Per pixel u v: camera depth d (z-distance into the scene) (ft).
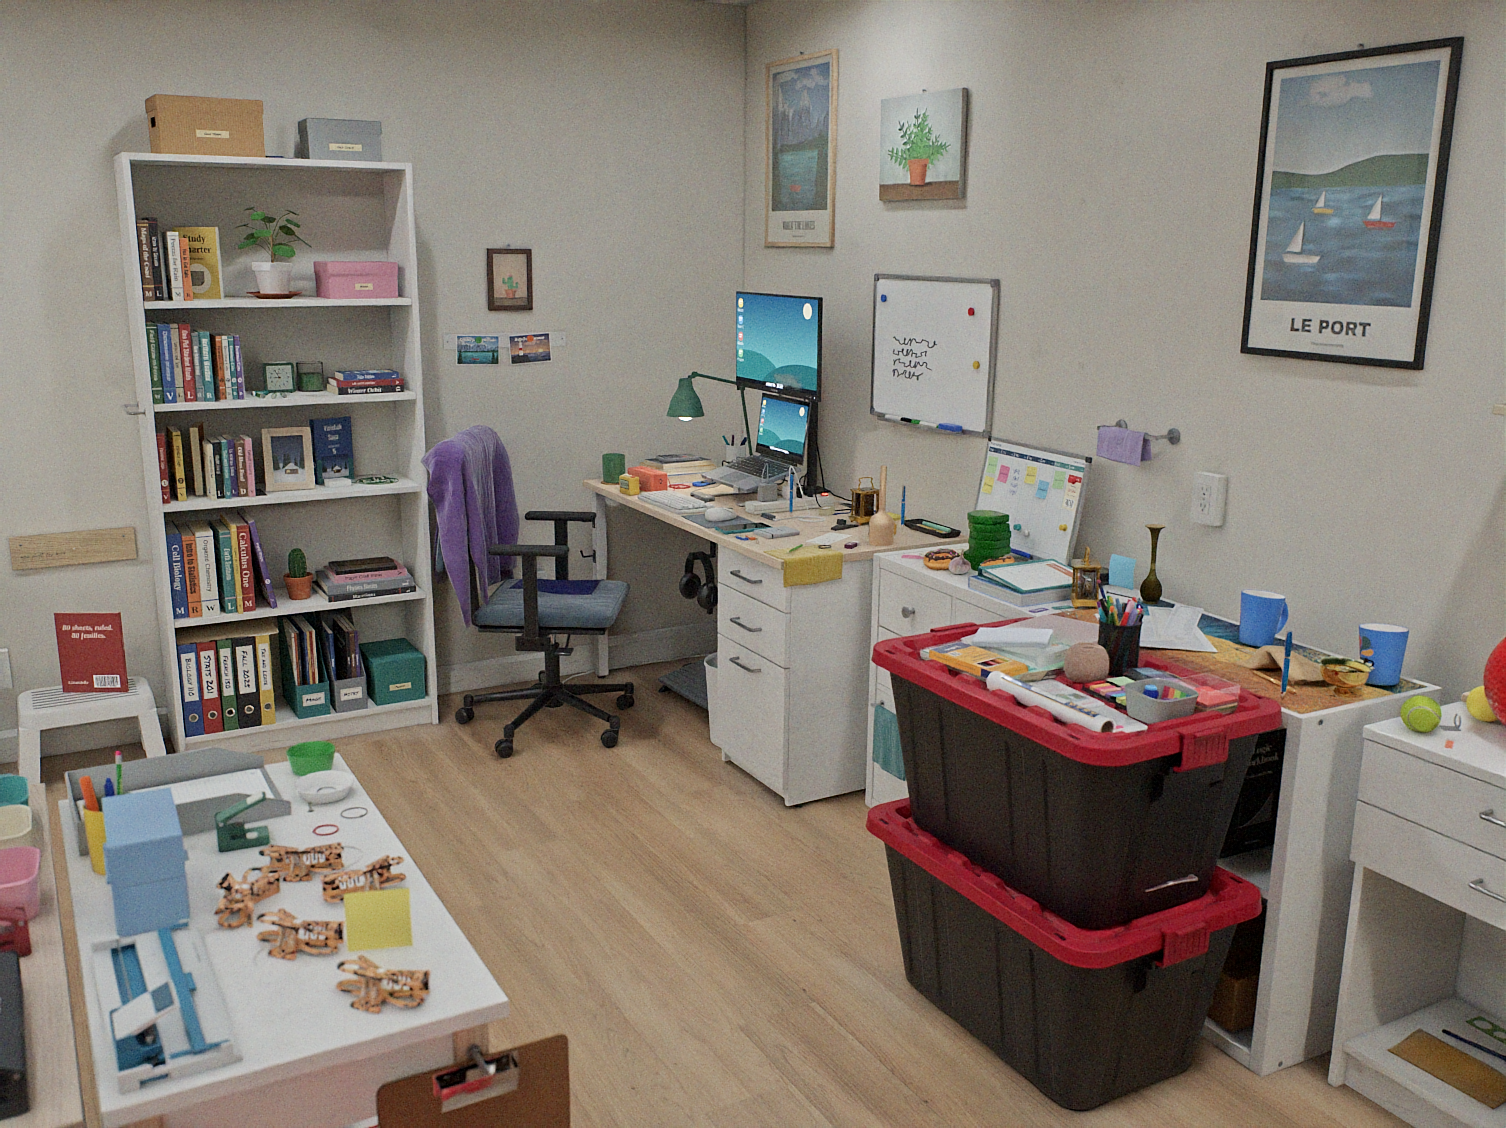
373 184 13.929
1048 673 8.434
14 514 12.992
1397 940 8.422
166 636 13.208
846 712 12.558
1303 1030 8.623
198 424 13.339
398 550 14.885
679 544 16.710
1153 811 7.709
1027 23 11.561
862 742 12.731
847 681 12.486
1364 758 7.905
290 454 13.600
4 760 13.369
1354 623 9.352
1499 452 8.311
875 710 12.019
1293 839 8.154
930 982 9.244
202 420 13.593
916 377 13.440
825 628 12.231
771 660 12.304
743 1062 8.625
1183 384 10.470
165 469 12.783
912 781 9.132
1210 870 8.204
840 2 13.962
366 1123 6.486
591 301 15.457
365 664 14.473
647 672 16.387
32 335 12.747
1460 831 7.416
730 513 13.419
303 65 13.419
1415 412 8.777
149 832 5.389
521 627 13.655
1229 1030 8.837
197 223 13.187
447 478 13.206
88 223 12.780
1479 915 7.370
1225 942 8.260
